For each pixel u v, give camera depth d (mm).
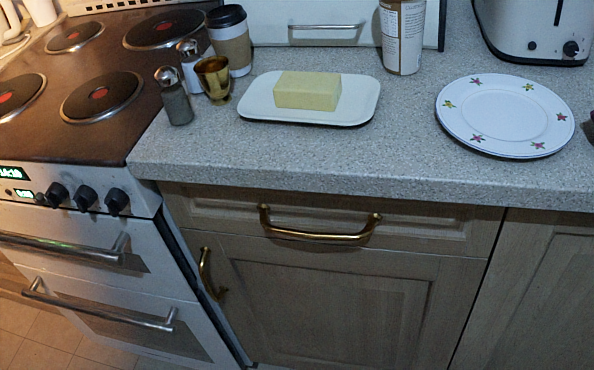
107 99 691
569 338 713
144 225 673
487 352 807
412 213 570
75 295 1003
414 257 632
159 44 824
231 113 610
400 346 866
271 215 648
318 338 916
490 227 550
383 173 486
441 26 632
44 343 1386
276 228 590
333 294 763
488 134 500
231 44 626
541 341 739
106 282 885
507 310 683
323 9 672
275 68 684
